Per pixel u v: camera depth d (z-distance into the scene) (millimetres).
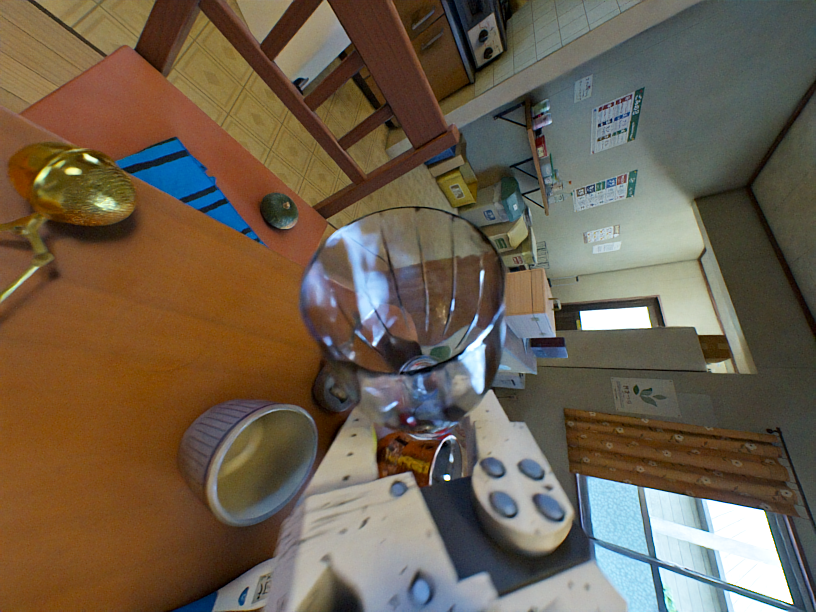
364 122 463
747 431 1821
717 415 1923
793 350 1839
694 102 1767
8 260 136
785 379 1812
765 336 1934
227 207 462
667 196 2507
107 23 655
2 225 127
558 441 2391
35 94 552
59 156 127
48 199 129
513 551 54
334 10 341
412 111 438
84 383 152
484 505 56
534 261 3014
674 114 1849
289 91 425
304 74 1035
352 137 486
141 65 386
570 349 2625
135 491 164
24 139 144
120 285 168
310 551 50
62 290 149
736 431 1774
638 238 3119
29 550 132
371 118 456
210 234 213
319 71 1054
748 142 1965
